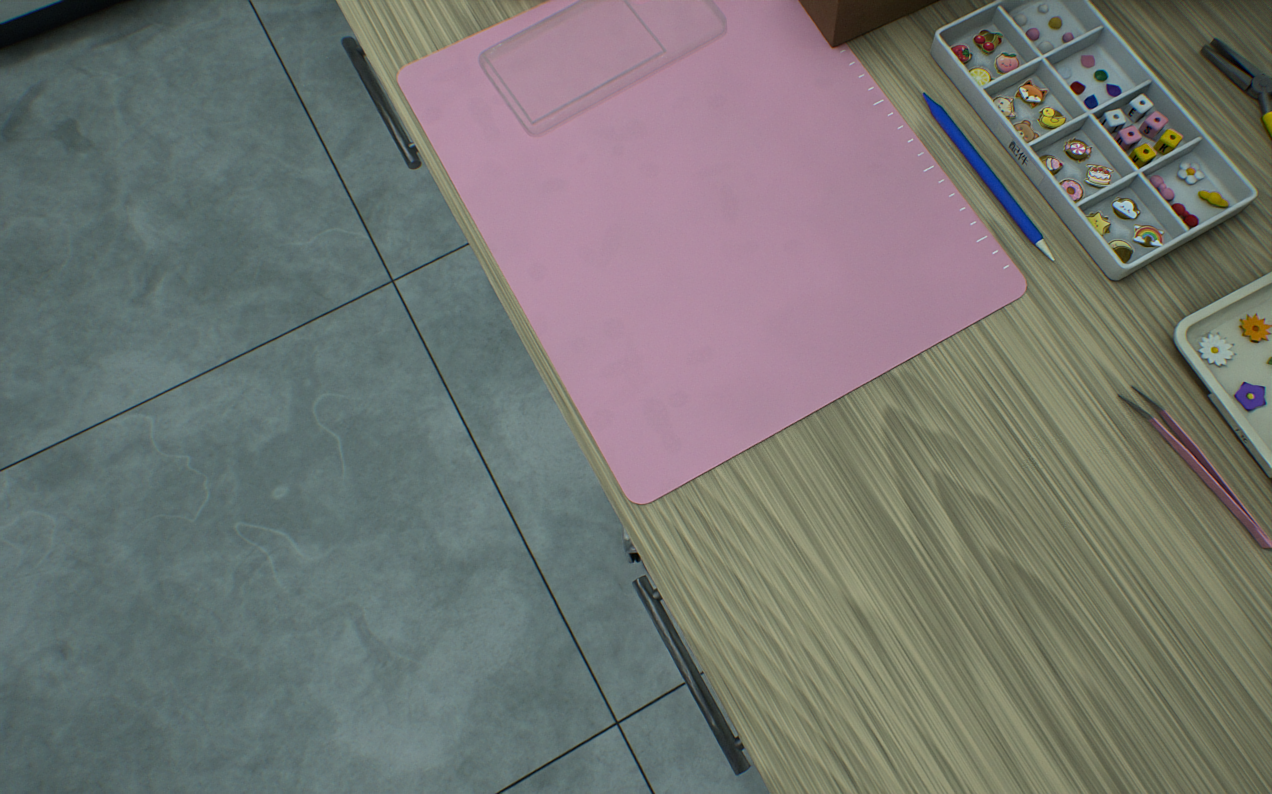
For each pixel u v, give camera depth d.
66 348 1.348
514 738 1.166
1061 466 0.507
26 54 1.519
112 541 1.254
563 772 1.153
